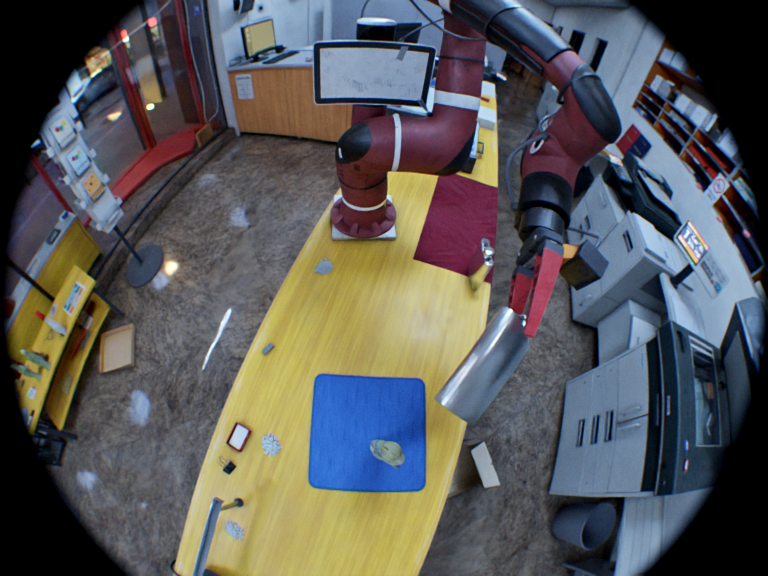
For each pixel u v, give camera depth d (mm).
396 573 435
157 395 1337
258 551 428
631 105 1891
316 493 531
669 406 644
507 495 1259
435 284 829
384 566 445
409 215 957
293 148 2583
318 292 784
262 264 1874
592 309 1623
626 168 1473
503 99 4009
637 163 1356
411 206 980
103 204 1131
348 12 2504
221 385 1447
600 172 2731
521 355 320
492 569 1003
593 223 1789
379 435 612
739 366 463
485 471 1087
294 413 620
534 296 287
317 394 647
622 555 501
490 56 2638
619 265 1344
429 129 554
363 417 631
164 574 715
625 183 1461
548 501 1223
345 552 459
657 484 519
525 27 223
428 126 555
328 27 2775
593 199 1821
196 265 1824
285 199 2198
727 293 803
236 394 623
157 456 1145
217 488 495
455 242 915
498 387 311
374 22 377
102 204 1122
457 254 891
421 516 520
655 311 1371
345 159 617
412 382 682
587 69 216
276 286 1800
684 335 746
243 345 1584
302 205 2174
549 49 223
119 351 1413
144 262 1748
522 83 5036
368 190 751
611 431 986
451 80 482
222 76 2025
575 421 1292
